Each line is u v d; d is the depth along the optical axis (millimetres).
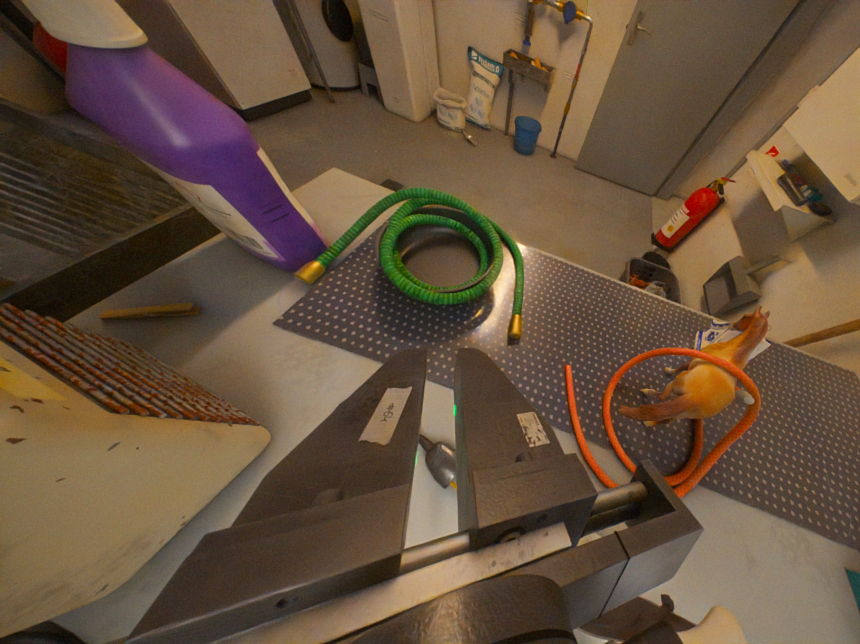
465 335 372
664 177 2422
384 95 2218
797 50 1776
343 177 497
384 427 78
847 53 1060
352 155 1870
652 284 1455
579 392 365
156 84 208
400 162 1959
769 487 356
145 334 292
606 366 399
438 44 2244
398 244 414
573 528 69
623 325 453
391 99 2226
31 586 145
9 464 116
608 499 77
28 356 156
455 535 61
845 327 685
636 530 66
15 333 169
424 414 308
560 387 362
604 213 2241
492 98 2371
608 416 346
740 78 1801
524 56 2093
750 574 299
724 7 1589
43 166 500
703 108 1967
